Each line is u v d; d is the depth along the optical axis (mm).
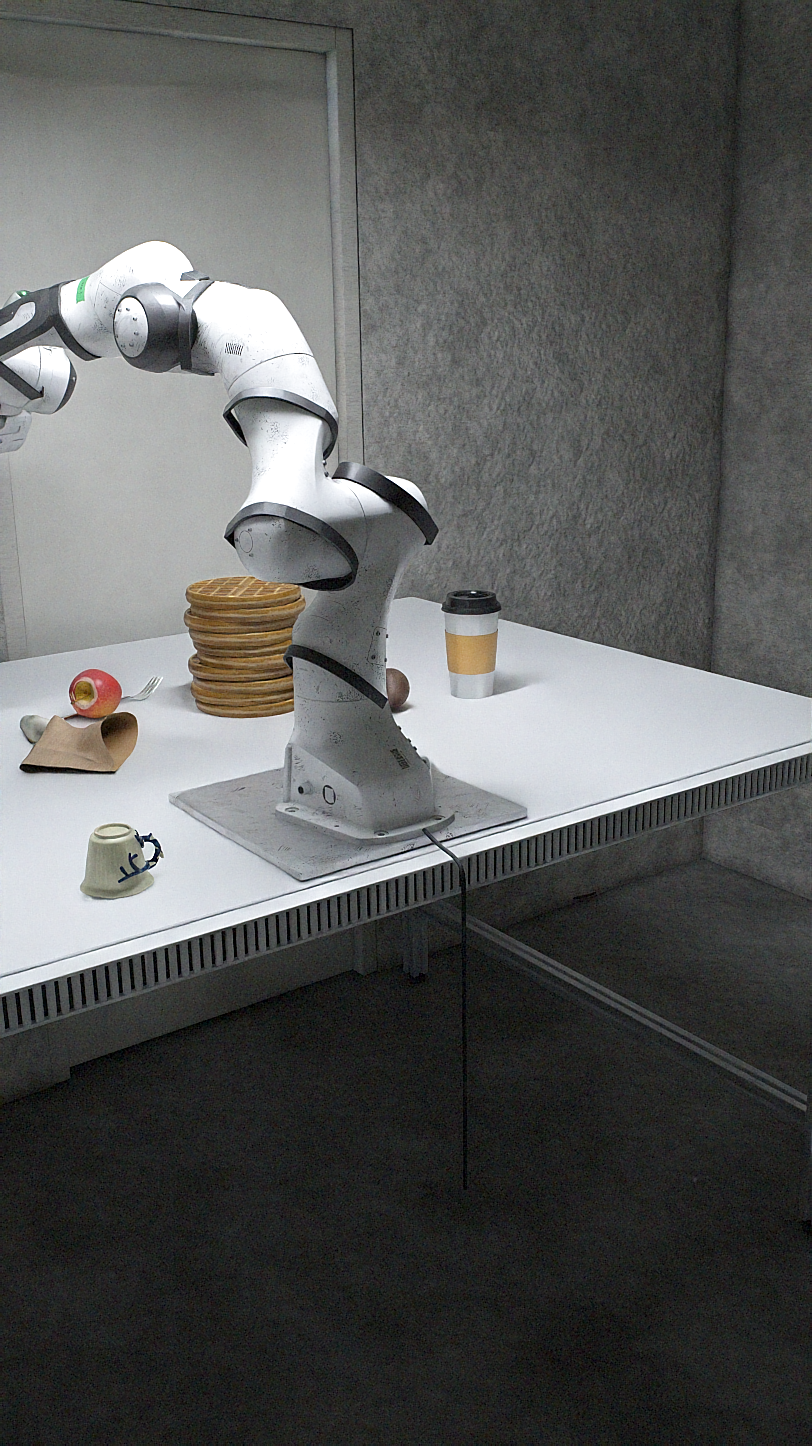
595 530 3284
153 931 1346
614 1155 2466
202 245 2558
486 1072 2746
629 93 3051
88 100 2372
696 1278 2146
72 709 2121
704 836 3784
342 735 1568
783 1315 2062
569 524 3229
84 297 1730
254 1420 1885
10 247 2348
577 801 1678
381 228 2744
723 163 3272
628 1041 2852
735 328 3381
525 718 2027
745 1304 2087
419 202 2784
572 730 1964
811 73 3078
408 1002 3033
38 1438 1860
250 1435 1859
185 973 1342
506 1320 2065
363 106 2659
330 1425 1874
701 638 3601
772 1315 2063
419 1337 2034
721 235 3321
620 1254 2205
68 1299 2127
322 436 1534
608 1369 1964
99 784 1774
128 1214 2328
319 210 2689
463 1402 1909
